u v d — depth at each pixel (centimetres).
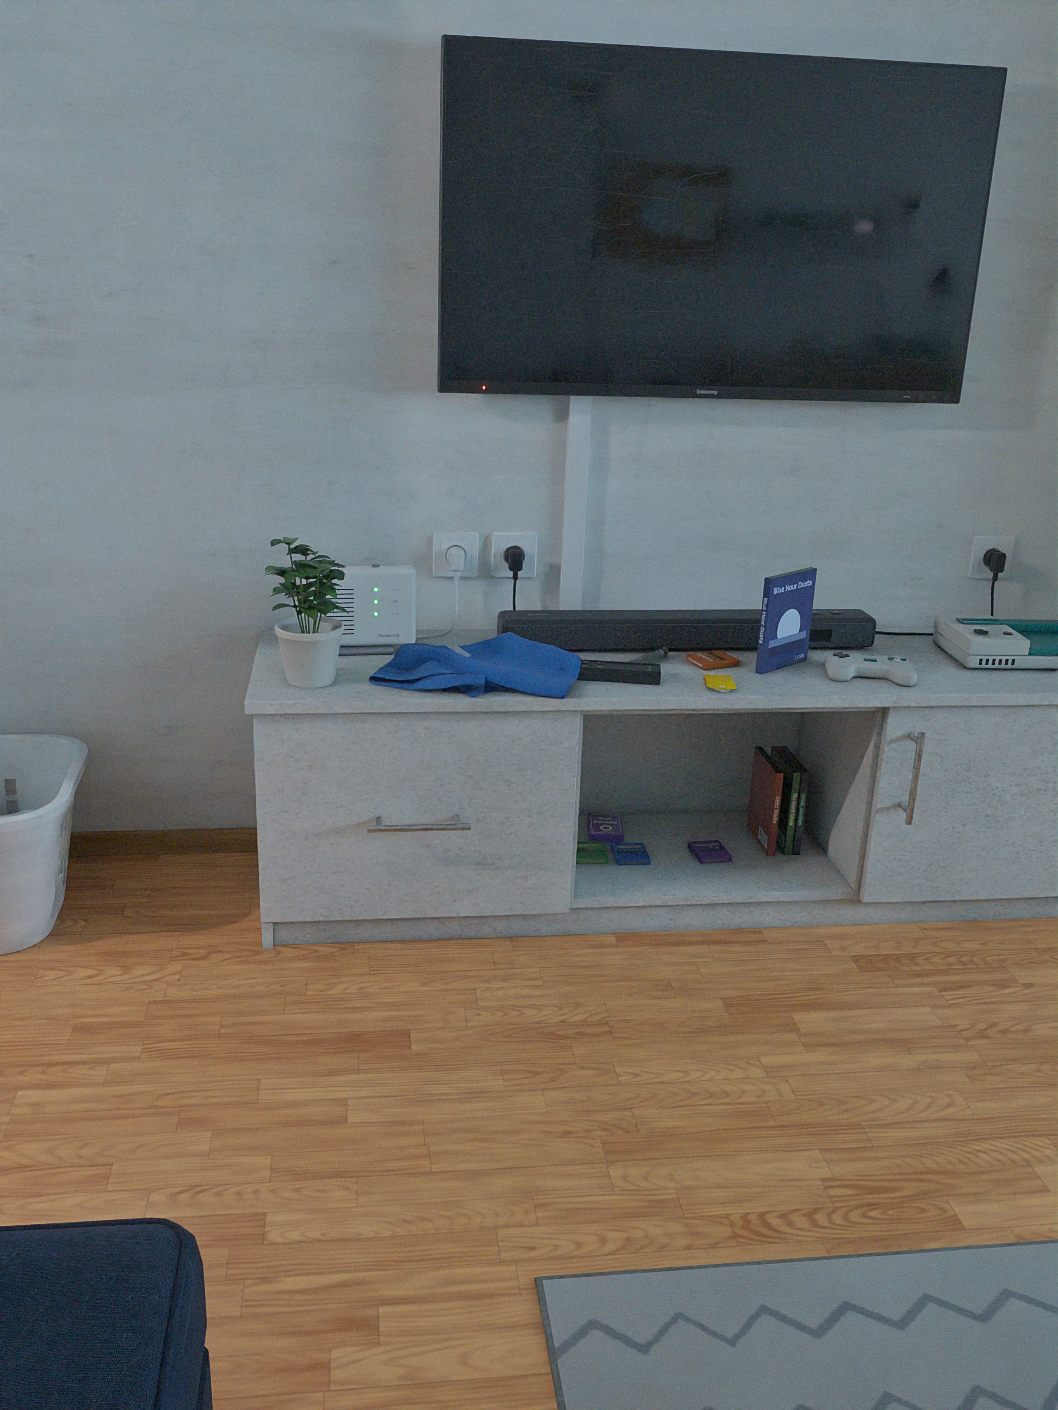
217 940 217.0
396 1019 196.5
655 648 228.0
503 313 215.6
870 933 226.7
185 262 212.3
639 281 216.6
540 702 202.5
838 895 225.5
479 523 233.7
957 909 231.2
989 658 223.2
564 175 209.3
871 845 220.6
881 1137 173.6
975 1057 192.0
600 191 210.9
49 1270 90.8
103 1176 161.2
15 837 200.4
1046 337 235.2
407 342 221.2
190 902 229.2
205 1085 179.4
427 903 213.5
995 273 230.0
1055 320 234.3
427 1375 134.2
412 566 221.3
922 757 216.0
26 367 214.8
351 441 225.7
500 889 214.4
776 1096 181.4
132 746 239.8
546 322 217.0
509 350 217.8
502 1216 156.9
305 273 215.3
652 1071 186.0
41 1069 181.6
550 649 213.1
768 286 219.6
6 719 235.0
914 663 227.1
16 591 227.3
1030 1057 192.4
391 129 209.4
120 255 210.7
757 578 244.1
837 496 240.5
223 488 225.7
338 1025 194.4
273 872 208.0
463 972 210.0
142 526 226.2
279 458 225.2
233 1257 149.0
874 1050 192.8
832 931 227.0
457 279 212.8
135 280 212.3
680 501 237.0
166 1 199.1
